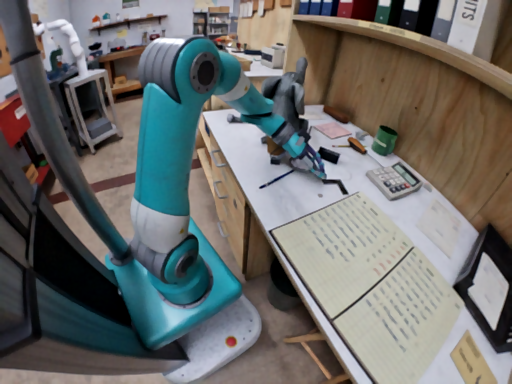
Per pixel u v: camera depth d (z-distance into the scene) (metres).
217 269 0.474
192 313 0.384
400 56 0.566
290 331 0.852
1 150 0.116
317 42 0.770
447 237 0.416
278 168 0.563
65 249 0.228
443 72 0.441
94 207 0.327
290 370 0.702
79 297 0.199
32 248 0.138
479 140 0.396
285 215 0.440
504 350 0.142
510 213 0.319
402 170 0.579
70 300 0.171
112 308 0.293
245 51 1.332
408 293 0.298
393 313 0.271
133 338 0.294
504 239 0.338
